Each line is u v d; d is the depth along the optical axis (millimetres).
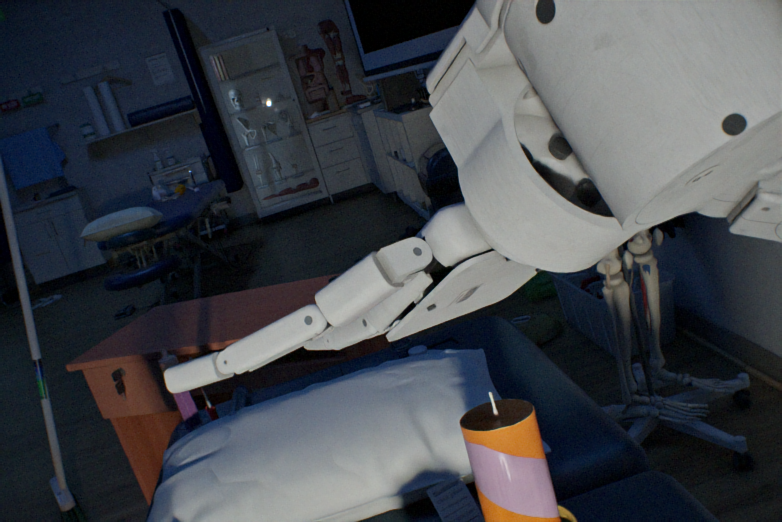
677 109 199
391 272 287
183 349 1771
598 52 212
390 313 337
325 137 7550
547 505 583
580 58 216
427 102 5222
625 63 207
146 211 4549
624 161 213
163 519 923
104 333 5291
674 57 199
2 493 3150
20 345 5692
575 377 2670
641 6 204
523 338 1345
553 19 221
